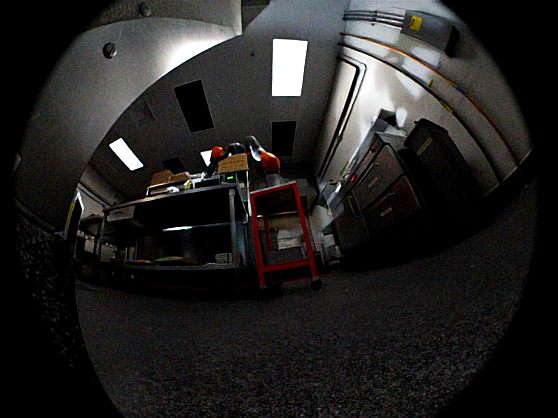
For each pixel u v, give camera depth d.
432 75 0.514
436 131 0.552
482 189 0.418
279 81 2.218
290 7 0.871
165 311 0.455
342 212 1.608
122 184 3.567
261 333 0.285
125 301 0.452
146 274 1.520
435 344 0.056
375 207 0.988
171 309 0.513
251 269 1.577
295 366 0.133
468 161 0.521
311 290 0.914
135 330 0.185
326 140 3.235
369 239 1.160
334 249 2.947
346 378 0.082
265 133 3.369
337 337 0.197
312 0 0.707
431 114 0.761
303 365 0.133
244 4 0.764
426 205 0.623
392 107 1.228
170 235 1.791
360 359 0.110
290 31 1.310
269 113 2.878
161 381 0.062
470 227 0.368
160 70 0.056
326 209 3.888
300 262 0.938
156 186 2.141
